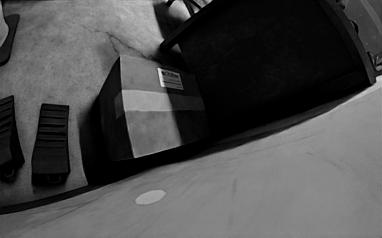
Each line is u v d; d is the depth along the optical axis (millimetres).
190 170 233
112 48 473
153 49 682
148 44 661
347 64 245
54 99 259
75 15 324
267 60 453
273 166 127
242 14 470
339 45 249
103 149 360
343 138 86
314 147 114
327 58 299
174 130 333
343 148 73
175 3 1171
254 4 425
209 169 205
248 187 108
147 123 277
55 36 257
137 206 129
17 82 142
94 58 399
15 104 138
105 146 365
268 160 149
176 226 81
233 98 565
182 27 617
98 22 426
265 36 437
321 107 296
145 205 129
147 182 225
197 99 456
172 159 418
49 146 187
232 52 536
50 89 250
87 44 377
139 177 280
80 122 321
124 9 571
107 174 343
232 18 502
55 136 222
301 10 310
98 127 367
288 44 388
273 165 129
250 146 254
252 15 445
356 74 204
